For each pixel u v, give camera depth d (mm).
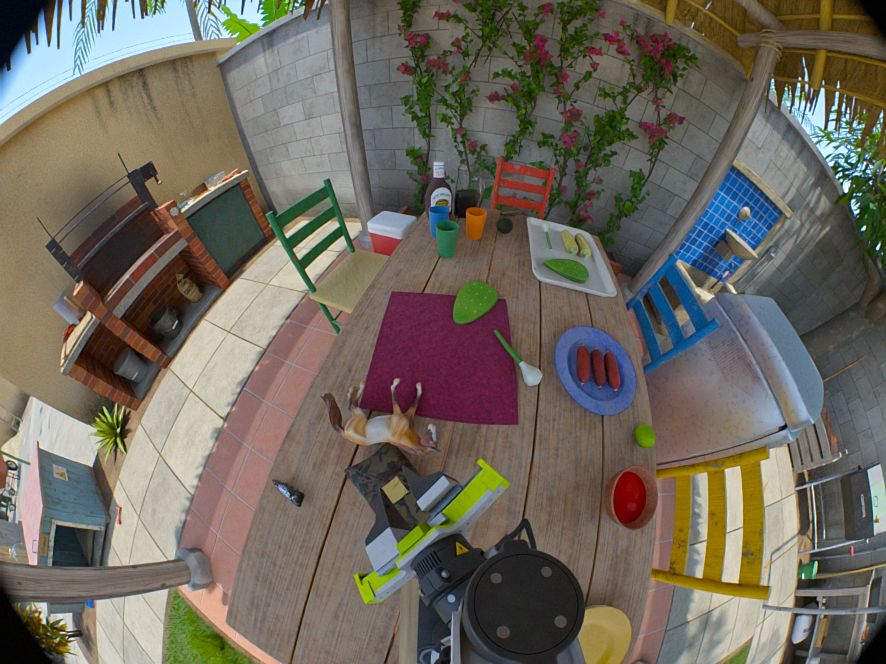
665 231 1506
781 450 738
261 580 183
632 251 1807
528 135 1202
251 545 220
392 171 1814
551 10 523
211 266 1397
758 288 1323
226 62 703
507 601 61
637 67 643
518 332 554
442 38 831
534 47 721
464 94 1123
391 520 172
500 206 1764
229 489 730
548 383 475
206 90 775
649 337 746
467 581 102
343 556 251
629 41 520
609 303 644
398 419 371
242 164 1699
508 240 806
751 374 392
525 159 1492
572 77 881
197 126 934
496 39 790
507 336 540
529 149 1416
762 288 1288
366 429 354
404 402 432
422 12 667
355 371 467
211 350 1216
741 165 676
